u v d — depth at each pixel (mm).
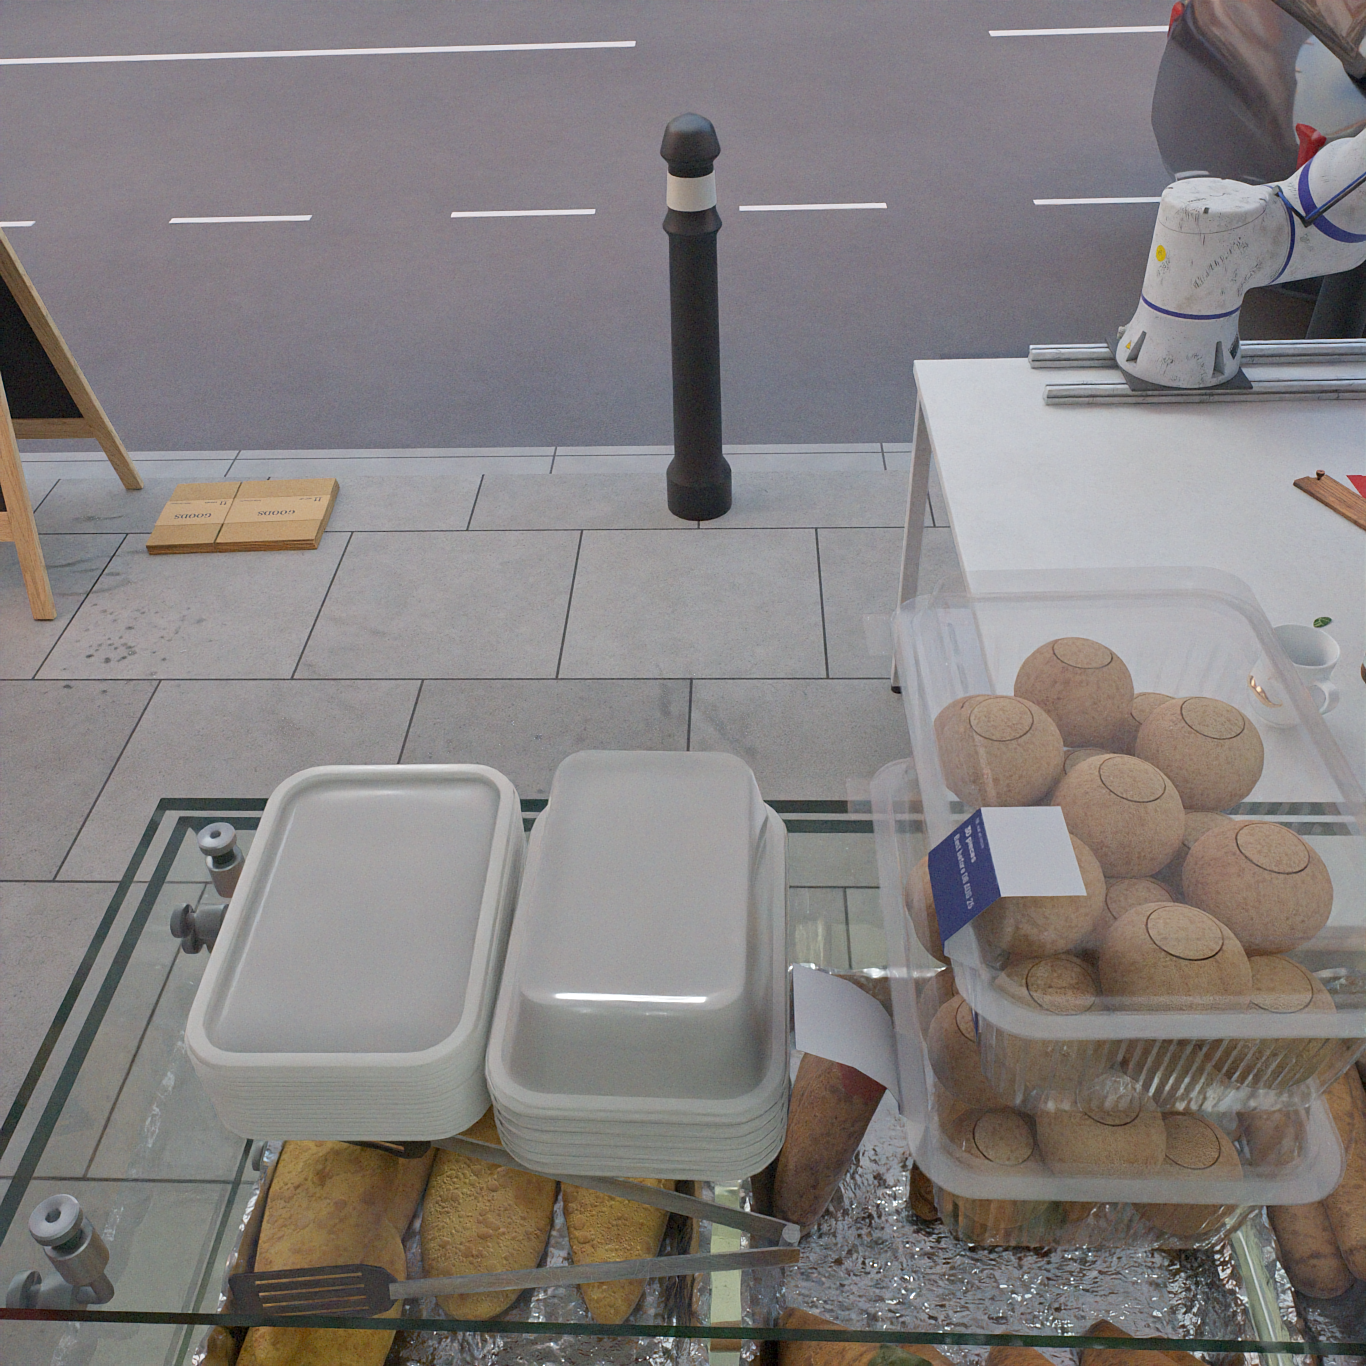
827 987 461
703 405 3155
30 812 2607
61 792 2648
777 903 559
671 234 2893
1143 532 1887
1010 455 2067
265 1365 620
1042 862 385
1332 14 3553
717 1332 474
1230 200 2010
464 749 2704
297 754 2711
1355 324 2956
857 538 3252
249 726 2785
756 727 2723
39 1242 502
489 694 2838
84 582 3227
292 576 3214
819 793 2567
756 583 3119
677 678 2856
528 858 584
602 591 3117
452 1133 533
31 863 2499
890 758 2636
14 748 2758
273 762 2695
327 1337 637
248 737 2758
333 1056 506
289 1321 483
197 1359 624
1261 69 3741
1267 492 1957
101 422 3354
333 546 3310
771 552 3218
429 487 3516
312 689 2873
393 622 3052
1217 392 2169
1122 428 2120
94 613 3124
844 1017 454
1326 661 1522
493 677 2882
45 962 2313
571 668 2896
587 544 3275
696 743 2692
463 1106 528
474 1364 657
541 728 2746
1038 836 393
